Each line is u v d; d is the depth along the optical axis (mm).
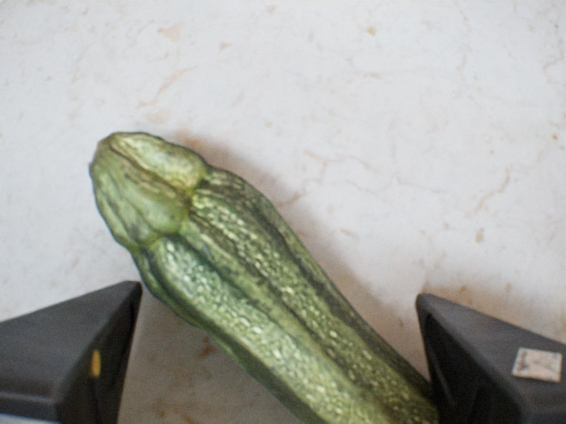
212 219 111
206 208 111
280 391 117
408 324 139
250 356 116
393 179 151
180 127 155
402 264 144
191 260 110
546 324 139
